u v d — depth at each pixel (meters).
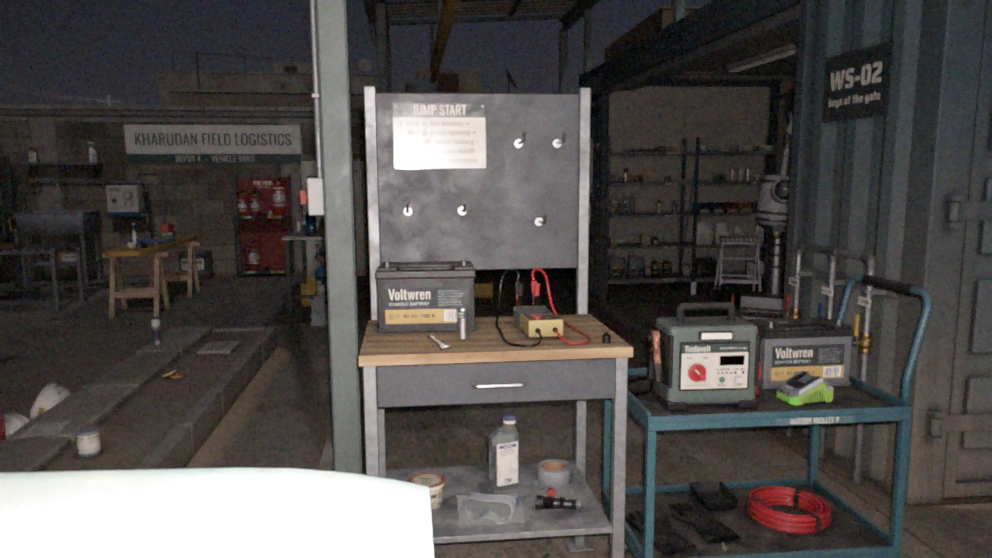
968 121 2.838
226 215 9.947
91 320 6.965
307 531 0.437
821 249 3.468
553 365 2.082
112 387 4.141
